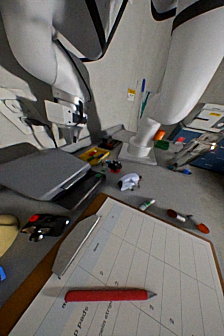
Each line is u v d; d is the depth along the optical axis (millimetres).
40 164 161
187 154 307
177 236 179
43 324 97
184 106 150
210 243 177
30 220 156
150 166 367
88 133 422
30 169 149
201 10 77
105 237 163
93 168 313
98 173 233
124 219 191
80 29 120
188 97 137
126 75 464
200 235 188
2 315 98
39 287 115
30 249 142
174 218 209
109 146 442
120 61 378
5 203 190
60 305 107
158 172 341
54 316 101
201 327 107
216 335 104
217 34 88
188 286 130
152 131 286
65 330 96
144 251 155
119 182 218
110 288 121
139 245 160
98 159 355
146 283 128
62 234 161
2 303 105
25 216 176
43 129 242
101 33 131
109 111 487
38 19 99
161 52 739
